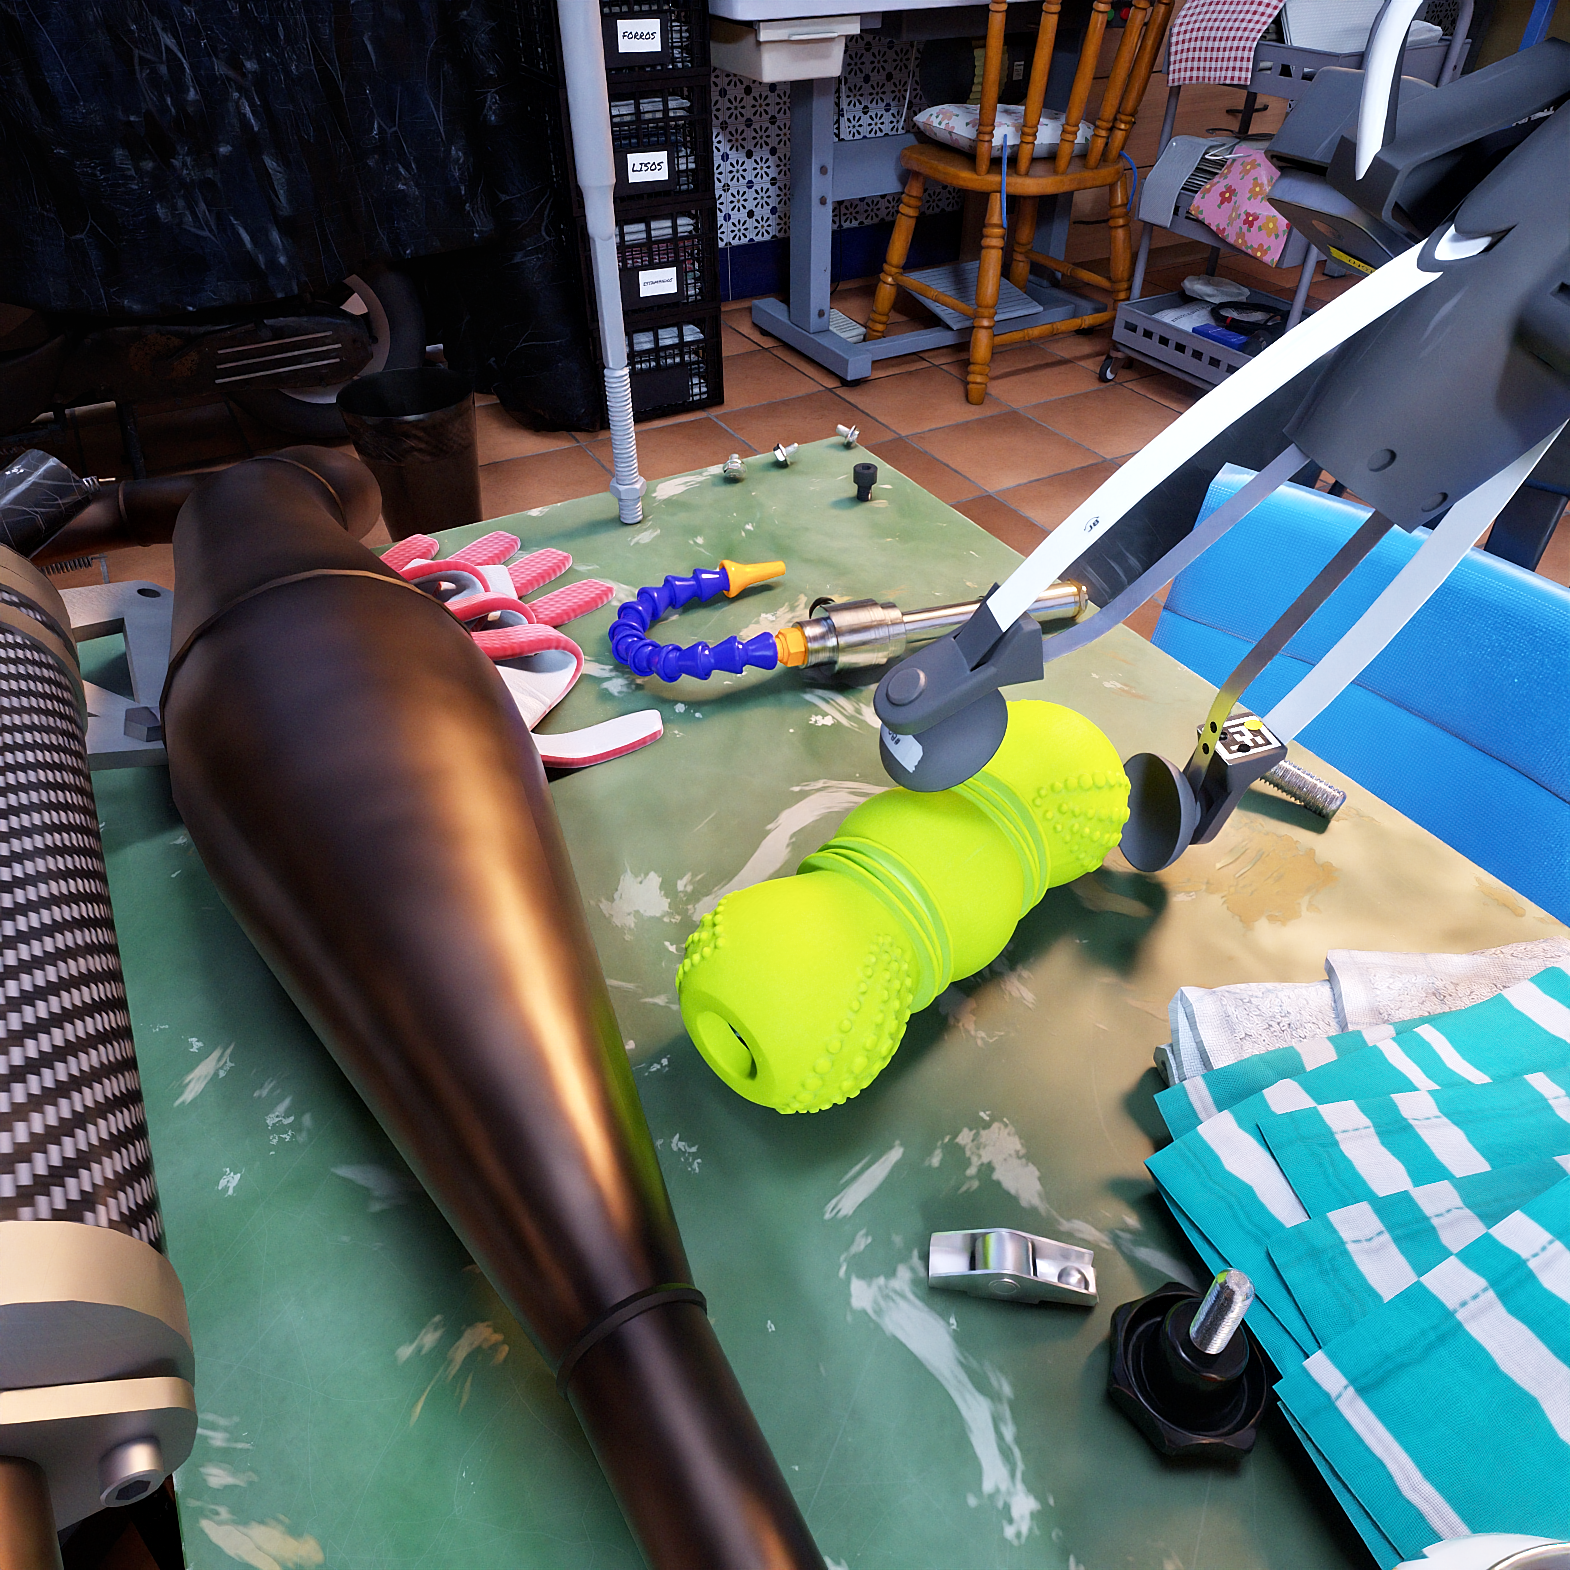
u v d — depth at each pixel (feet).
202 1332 0.875
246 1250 0.926
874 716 1.487
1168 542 1.882
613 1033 0.836
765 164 9.399
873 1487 0.794
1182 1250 0.928
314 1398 0.838
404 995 0.799
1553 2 6.020
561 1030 0.790
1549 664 1.458
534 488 7.098
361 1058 0.811
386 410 4.989
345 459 1.749
